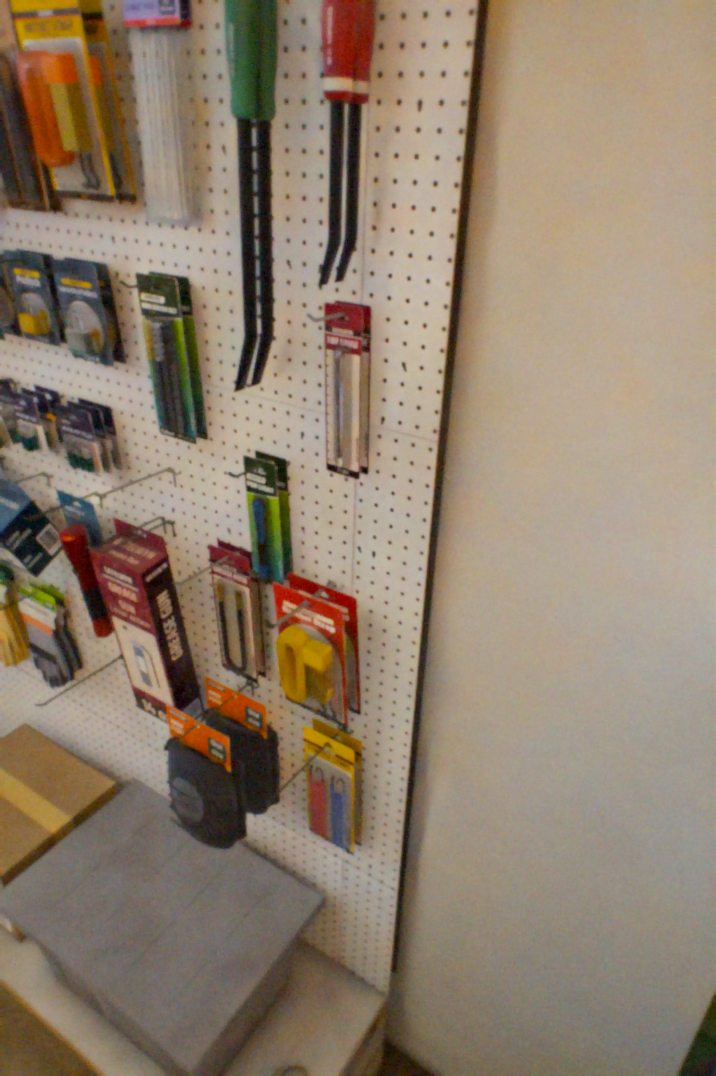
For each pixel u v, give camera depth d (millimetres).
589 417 861
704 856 1011
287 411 1052
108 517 1391
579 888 1164
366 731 1222
